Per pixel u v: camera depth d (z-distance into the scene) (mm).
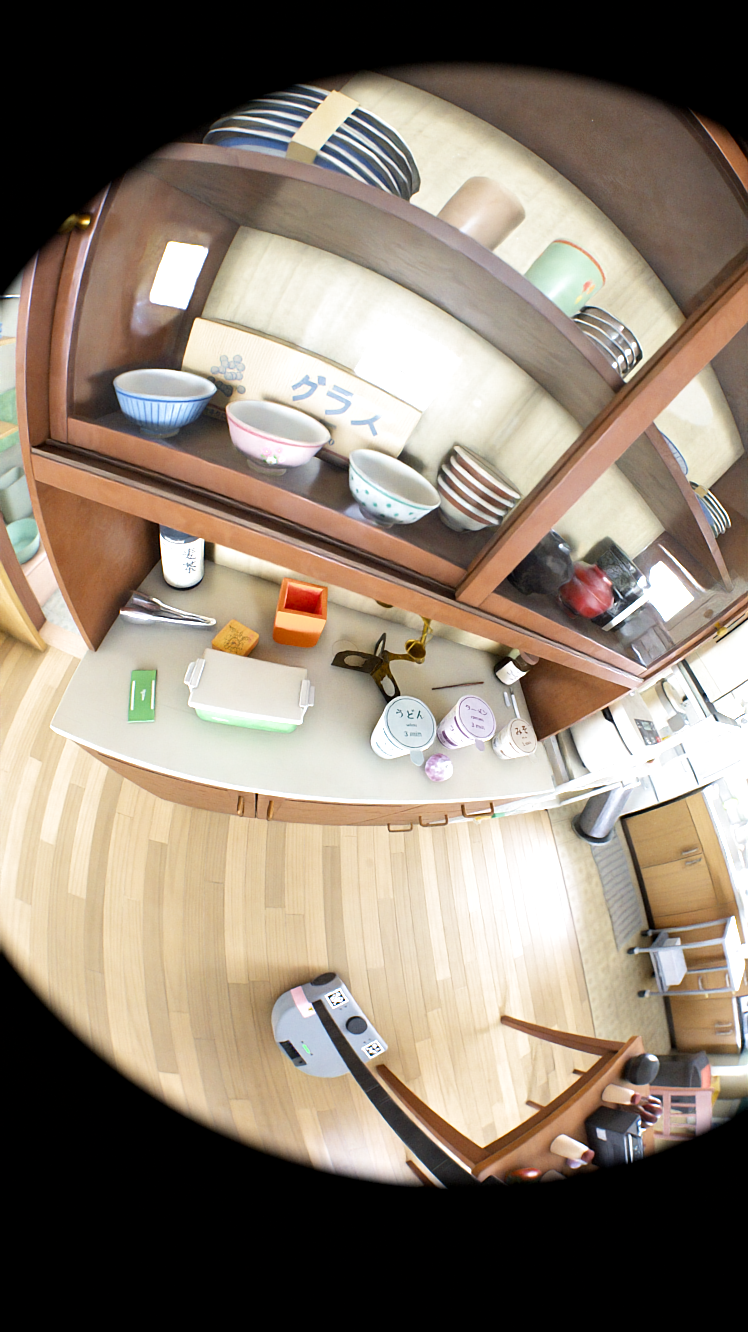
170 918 396
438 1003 623
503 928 1006
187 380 190
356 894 844
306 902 724
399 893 931
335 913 749
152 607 366
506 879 1212
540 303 141
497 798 595
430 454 439
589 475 221
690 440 437
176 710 321
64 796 357
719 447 443
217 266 136
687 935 1064
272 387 255
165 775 305
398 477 351
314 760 421
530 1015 672
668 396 165
